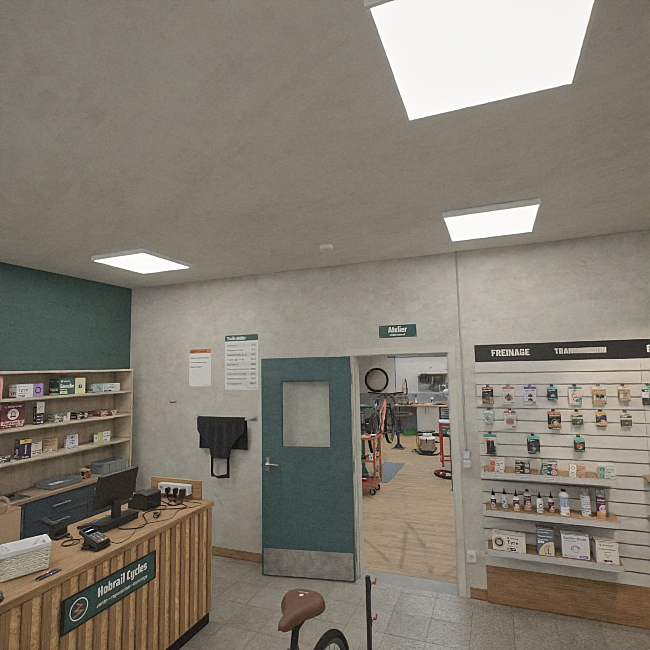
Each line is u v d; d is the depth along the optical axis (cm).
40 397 385.4
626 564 317.0
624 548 318.3
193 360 480.3
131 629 260.9
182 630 298.9
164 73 145.4
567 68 141.1
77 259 382.5
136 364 510.8
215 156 202.8
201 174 221.2
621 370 329.6
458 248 373.6
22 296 401.2
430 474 759.8
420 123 178.9
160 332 501.5
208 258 388.9
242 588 379.8
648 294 328.9
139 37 129.4
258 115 170.7
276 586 382.0
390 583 382.9
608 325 336.8
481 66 139.3
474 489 362.5
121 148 193.7
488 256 374.2
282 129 181.1
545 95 161.9
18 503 354.2
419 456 911.1
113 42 131.2
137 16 121.8
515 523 346.2
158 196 248.0
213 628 322.1
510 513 330.0
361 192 248.6
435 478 732.4
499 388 359.0
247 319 459.2
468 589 357.7
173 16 122.0
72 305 448.5
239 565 424.4
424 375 1231.0
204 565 326.9
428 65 138.3
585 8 117.3
